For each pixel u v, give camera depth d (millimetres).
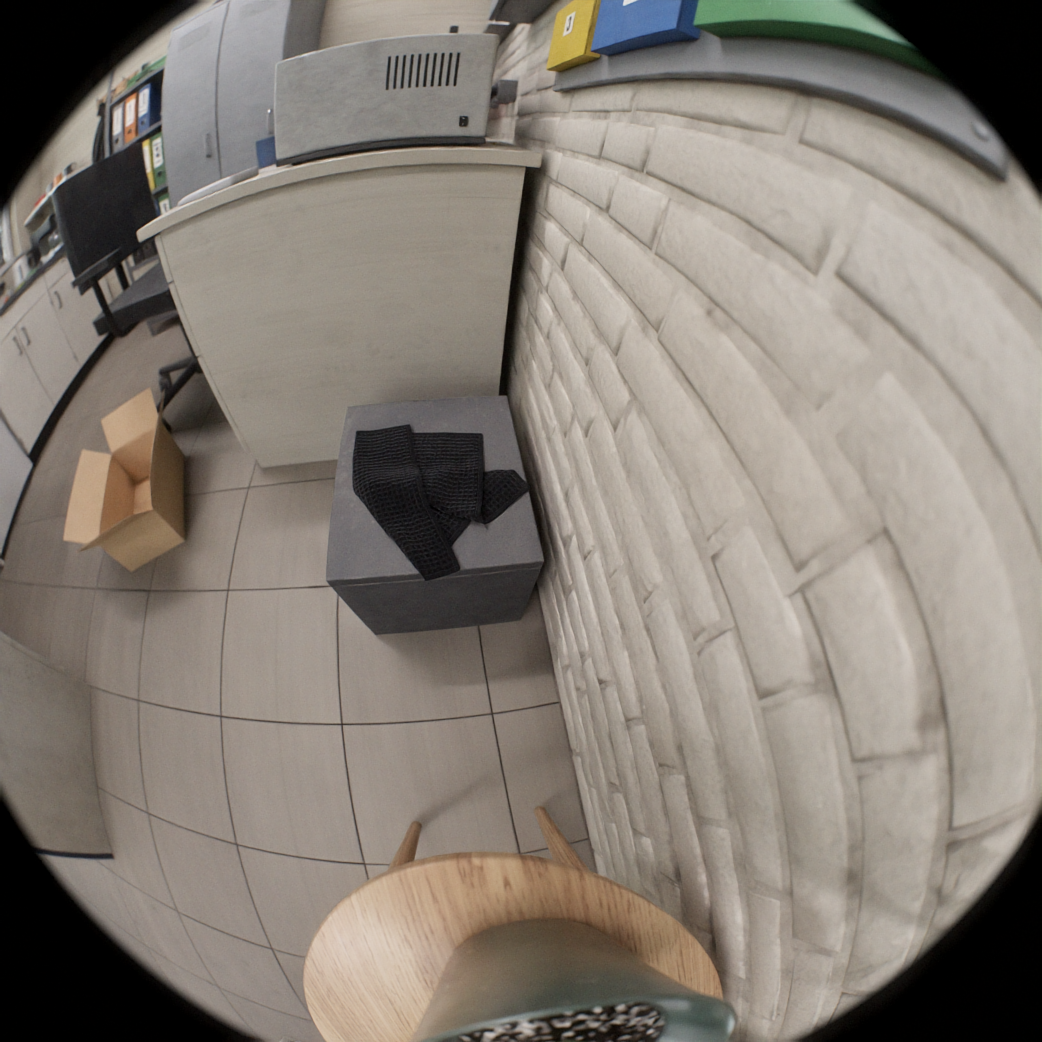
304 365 683
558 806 566
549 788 586
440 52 255
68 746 235
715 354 214
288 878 371
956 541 74
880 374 105
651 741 332
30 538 525
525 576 565
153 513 611
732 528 222
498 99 549
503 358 989
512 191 484
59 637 437
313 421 817
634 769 369
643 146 217
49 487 669
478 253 576
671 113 170
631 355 326
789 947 70
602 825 464
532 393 714
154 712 480
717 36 69
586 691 540
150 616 603
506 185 472
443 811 536
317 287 550
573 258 424
